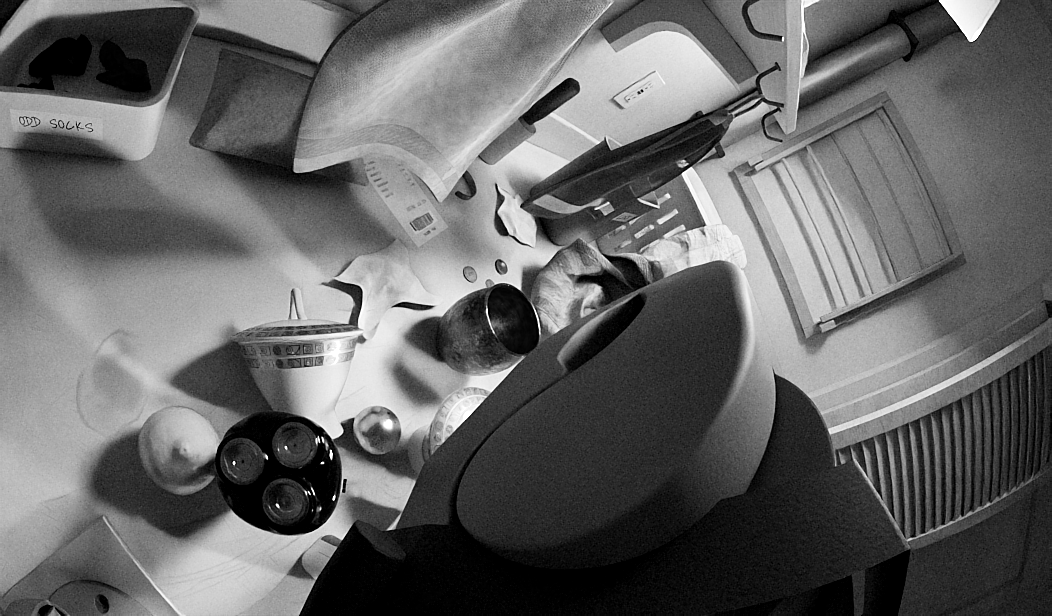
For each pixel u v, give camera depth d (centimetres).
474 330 35.9
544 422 6.0
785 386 5.1
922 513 55.1
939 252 66.6
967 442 48.3
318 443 14.1
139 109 16.5
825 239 87.0
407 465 32.7
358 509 27.2
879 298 77.1
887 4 55.0
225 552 17.4
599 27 55.7
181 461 13.5
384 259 39.0
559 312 55.5
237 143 27.3
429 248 46.6
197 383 21.2
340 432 25.1
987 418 45.2
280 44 35.3
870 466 64.3
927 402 55.3
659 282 12.2
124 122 16.7
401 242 43.3
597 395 5.9
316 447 13.9
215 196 26.8
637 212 70.7
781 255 93.3
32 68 9.4
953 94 57.1
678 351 5.6
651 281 57.9
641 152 36.8
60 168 14.0
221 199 27.2
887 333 77.0
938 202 64.6
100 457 12.9
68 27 11.9
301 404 22.3
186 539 15.6
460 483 5.4
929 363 65.8
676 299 7.8
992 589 39.3
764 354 5.2
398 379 36.1
